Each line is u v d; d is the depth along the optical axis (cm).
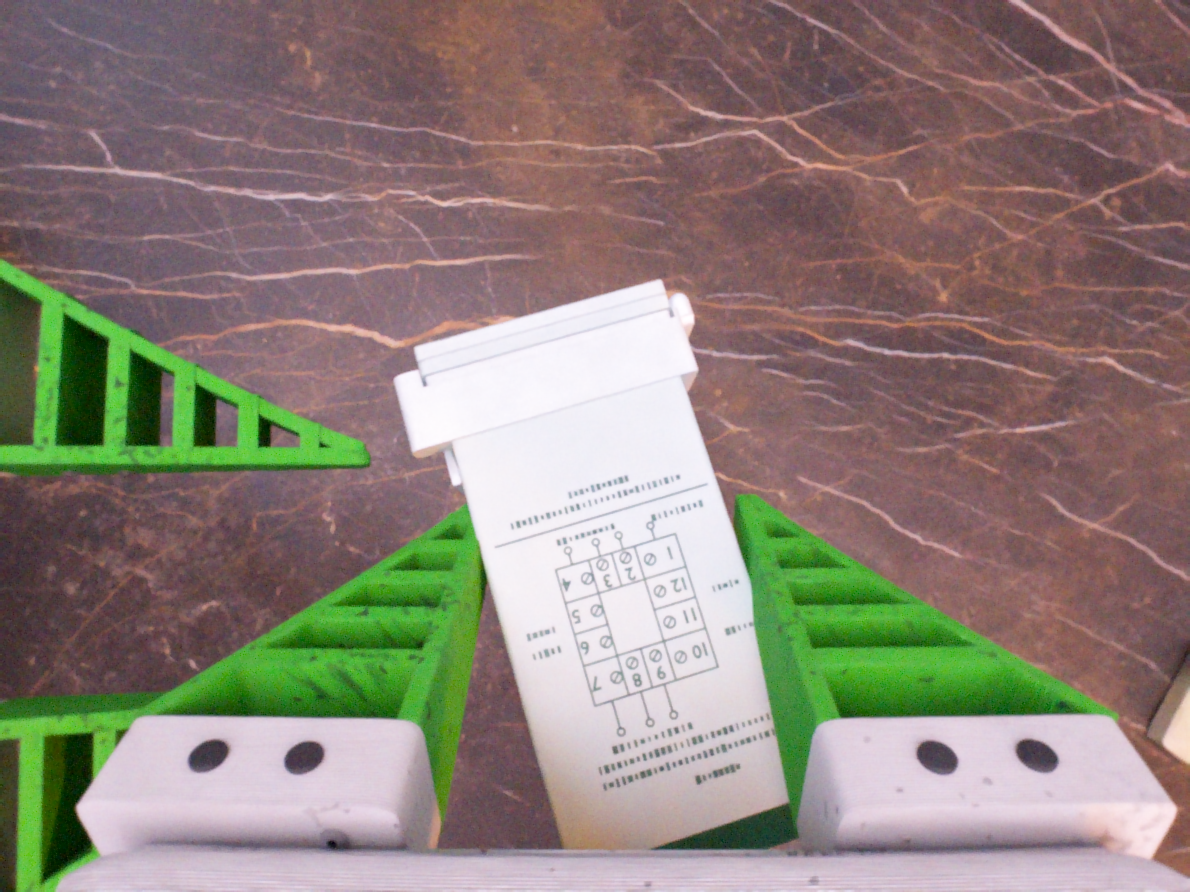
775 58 36.3
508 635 12.9
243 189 35.0
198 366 13.2
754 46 36.3
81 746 12.9
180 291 34.3
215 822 8.2
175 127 35.3
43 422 12.1
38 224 34.6
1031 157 36.0
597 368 13.8
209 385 13.1
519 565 13.1
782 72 36.2
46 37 35.7
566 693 12.7
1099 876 6.9
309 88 35.6
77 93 35.4
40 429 12.1
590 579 13.1
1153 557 33.8
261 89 35.6
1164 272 35.4
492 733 32.3
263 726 9.0
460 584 11.9
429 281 34.6
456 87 35.8
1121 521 33.9
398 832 8.2
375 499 33.4
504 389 13.7
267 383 33.9
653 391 13.8
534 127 35.6
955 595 33.4
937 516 33.8
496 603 13.0
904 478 34.0
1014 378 34.6
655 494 13.4
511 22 36.2
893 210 35.5
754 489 33.8
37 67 35.5
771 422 34.2
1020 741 8.5
